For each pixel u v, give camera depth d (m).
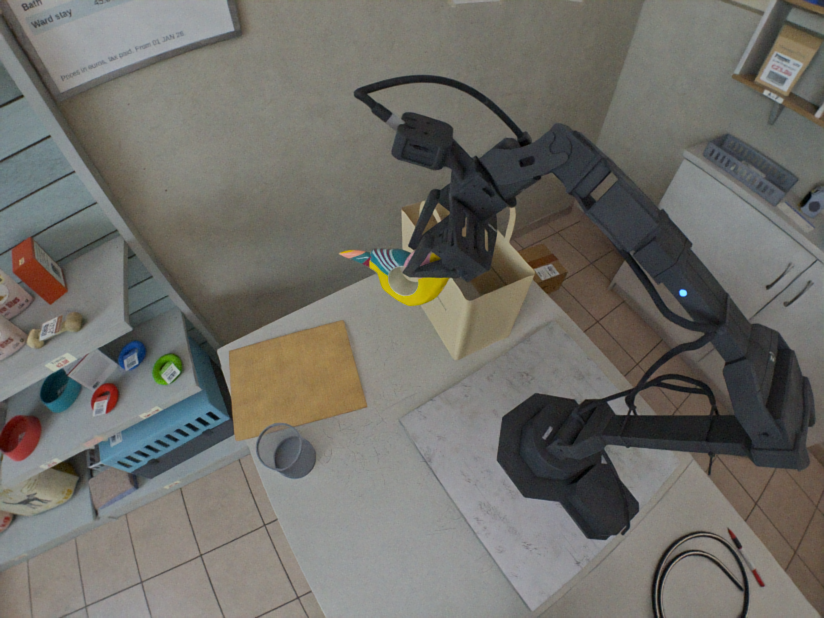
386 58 0.886
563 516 0.534
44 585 0.898
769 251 0.955
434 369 0.728
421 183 1.339
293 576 1.053
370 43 0.828
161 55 0.575
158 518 1.129
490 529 0.528
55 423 0.802
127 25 0.498
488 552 0.511
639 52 1.285
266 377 0.709
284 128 0.891
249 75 0.732
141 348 0.944
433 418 0.648
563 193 1.981
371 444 0.637
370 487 0.589
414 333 0.779
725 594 0.430
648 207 0.217
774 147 0.986
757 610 0.403
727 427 0.290
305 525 0.546
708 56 1.040
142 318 1.017
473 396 0.674
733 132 1.107
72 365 0.795
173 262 0.979
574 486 0.526
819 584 0.864
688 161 1.105
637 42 1.266
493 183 0.308
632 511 0.484
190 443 1.098
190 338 1.171
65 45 0.452
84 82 0.519
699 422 0.326
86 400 0.855
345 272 1.478
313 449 0.618
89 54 0.491
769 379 0.212
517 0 0.913
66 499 0.995
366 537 0.537
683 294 0.243
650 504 0.547
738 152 1.126
